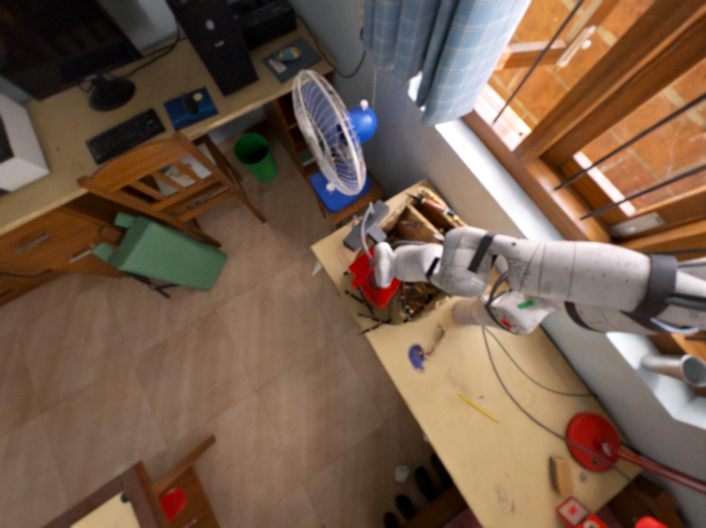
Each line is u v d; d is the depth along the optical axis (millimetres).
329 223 1704
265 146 1646
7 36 753
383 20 509
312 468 1372
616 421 772
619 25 824
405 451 1394
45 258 1115
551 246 268
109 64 930
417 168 998
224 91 997
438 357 804
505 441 750
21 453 1375
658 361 578
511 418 764
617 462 725
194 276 1408
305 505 1332
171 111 1010
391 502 1338
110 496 851
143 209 1069
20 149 876
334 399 1453
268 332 1536
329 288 1601
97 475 1355
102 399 1442
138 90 1037
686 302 190
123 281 1602
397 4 482
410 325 826
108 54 905
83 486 1342
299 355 1507
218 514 1319
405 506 1292
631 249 552
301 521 1315
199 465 1370
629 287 220
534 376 792
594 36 890
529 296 526
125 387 1458
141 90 1037
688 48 385
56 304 1565
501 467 734
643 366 610
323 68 1070
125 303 1570
